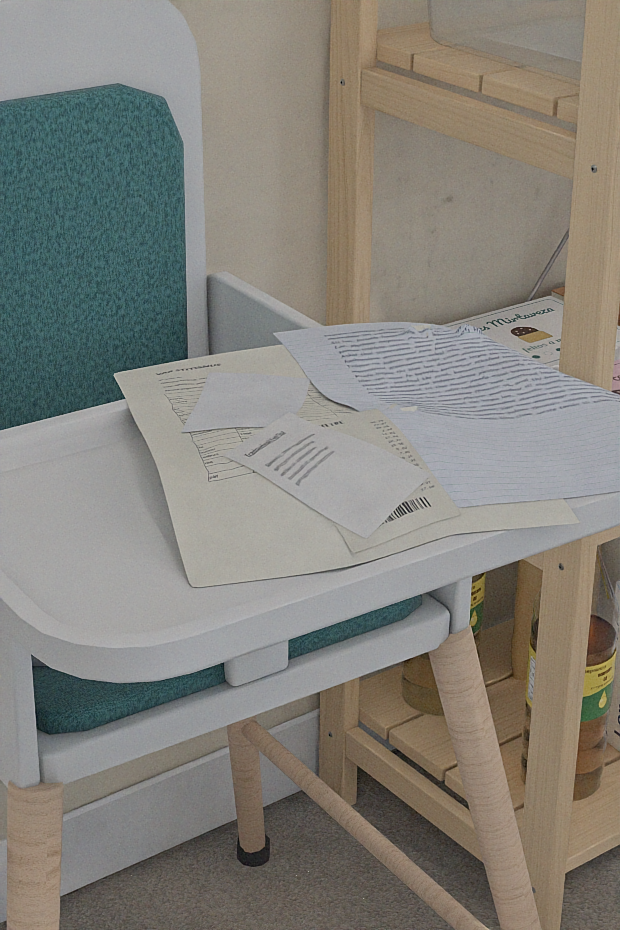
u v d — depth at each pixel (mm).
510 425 1087
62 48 1249
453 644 1223
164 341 1378
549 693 1541
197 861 1798
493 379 1145
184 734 1123
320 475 996
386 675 1888
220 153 1543
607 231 1340
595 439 1067
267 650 1136
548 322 1742
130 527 995
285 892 1757
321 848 1819
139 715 1107
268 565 953
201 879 1773
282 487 990
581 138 1335
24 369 1317
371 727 1824
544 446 1060
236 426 1039
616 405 1108
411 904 1743
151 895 1750
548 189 1805
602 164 1325
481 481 1003
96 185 1292
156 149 1309
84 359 1343
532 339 1703
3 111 1230
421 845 1825
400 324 1229
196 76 1318
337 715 1833
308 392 1124
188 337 1404
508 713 1827
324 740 1866
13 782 1074
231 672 1129
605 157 1321
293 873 1783
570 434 1075
